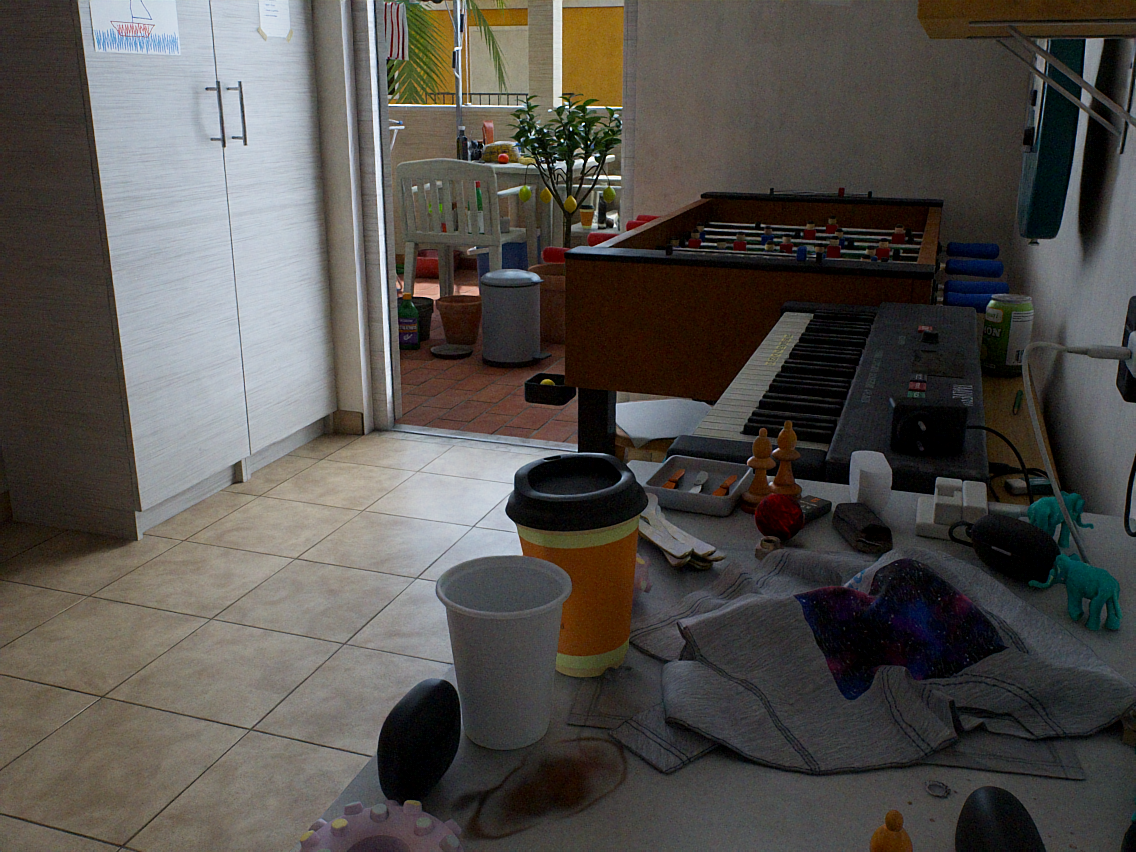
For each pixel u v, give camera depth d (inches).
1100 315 46.51
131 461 106.62
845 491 35.99
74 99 96.67
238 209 117.96
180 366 111.44
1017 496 44.23
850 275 68.86
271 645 89.02
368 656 87.36
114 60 98.52
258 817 68.20
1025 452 49.54
